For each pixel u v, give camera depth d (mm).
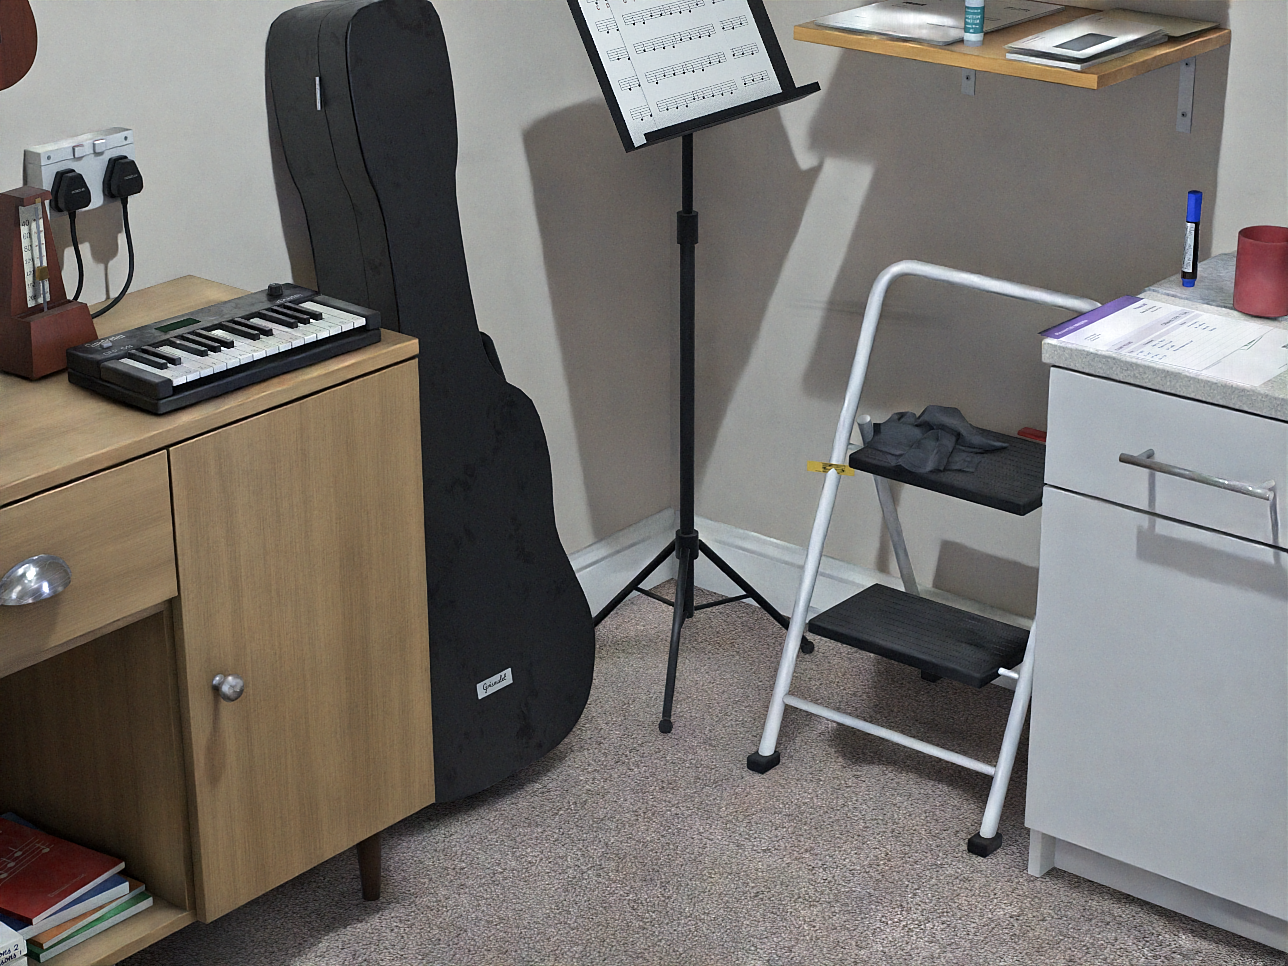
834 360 4095
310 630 3156
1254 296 3284
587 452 4207
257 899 3466
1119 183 3670
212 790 3090
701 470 4346
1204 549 3164
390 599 3255
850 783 3756
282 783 3181
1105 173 3680
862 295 4022
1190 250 3382
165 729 3054
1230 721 3211
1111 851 3389
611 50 3617
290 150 3487
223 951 3346
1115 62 3303
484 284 3919
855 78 3911
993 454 3691
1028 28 3495
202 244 3466
